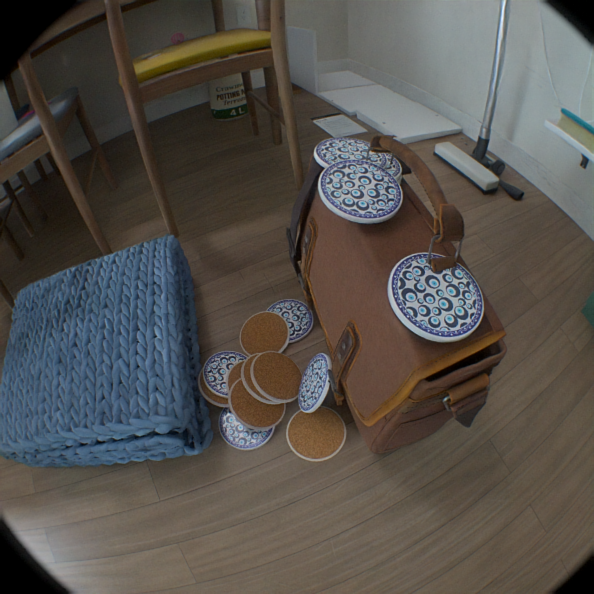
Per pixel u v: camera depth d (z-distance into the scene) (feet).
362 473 1.689
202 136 4.032
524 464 1.593
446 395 1.065
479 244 2.655
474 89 3.360
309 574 1.347
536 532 1.305
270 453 1.779
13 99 2.691
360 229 1.275
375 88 4.780
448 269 1.097
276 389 1.874
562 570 1.070
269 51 2.113
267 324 2.212
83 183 3.705
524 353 2.039
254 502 1.608
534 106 2.691
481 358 1.171
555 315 2.198
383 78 4.784
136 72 1.855
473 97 3.454
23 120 1.866
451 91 3.733
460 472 1.633
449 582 1.231
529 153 3.116
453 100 3.796
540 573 1.114
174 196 3.227
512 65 2.619
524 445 1.666
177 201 3.169
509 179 3.272
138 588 1.207
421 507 1.540
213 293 2.457
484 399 1.147
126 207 3.208
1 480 1.459
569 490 1.413
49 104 1.943
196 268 2.612
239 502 1.607
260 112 4.370
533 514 1.384
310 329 2.222
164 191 2.508
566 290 2.333
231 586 1.292
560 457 1.565
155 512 1.539
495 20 2.379
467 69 3.258
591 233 2.690
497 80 2.422
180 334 1.742
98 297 1.853
